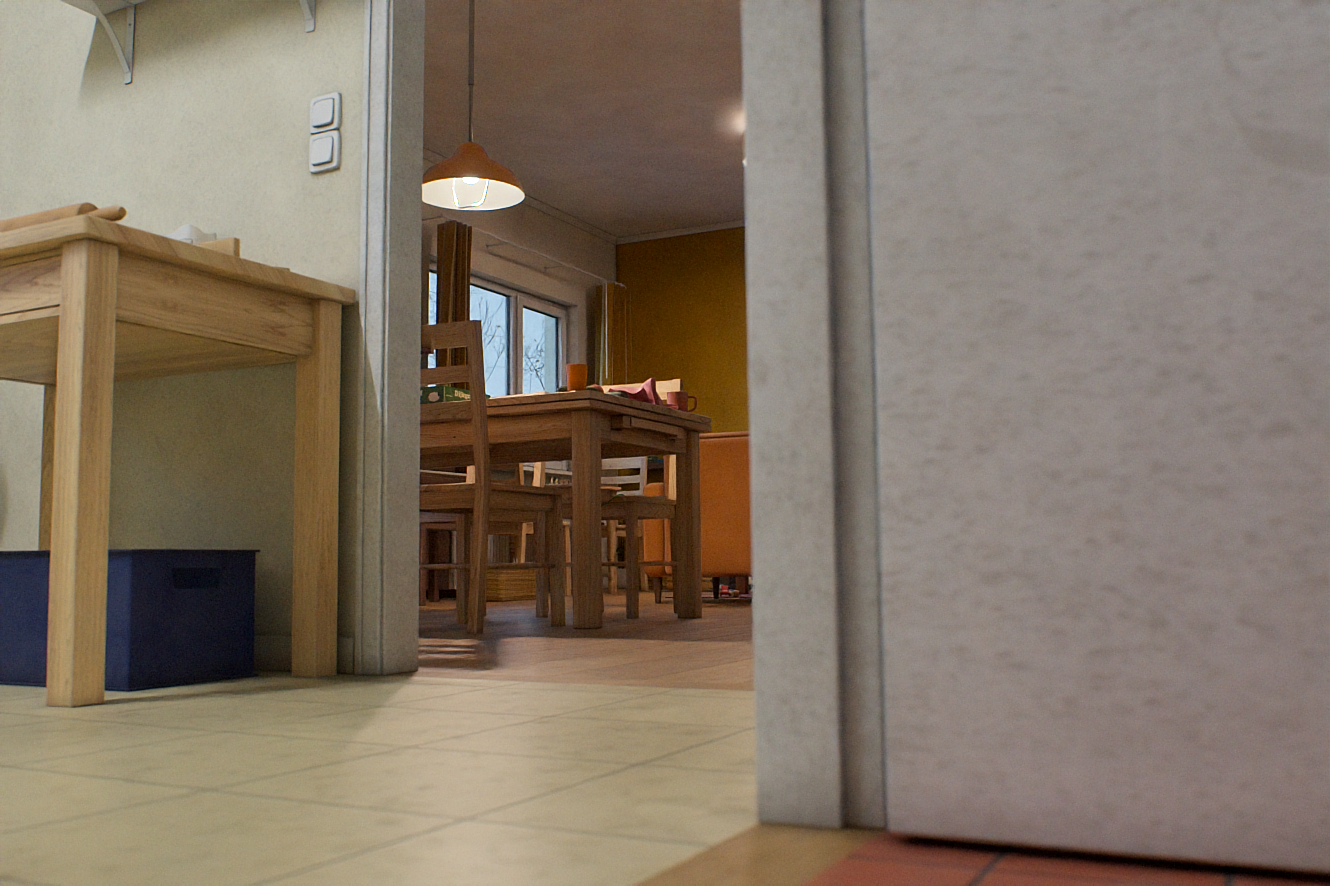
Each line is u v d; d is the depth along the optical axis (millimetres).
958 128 916
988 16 911
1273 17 813
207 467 2572
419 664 2558
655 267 9692
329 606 2316
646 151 7761
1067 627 849
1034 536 865
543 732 1518
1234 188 818
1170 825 806
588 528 3865
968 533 888
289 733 1525
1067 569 852
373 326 2378
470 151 4641
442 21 5843
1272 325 800
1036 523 865
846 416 989
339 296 2359
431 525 6167
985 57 910
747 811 1026
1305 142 798
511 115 7101
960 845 892
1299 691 775
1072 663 845
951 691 885
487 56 6261
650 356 9648
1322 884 763
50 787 1155
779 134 1023
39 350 2241
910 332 922
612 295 9157
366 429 2365
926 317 916
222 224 2611
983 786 868
